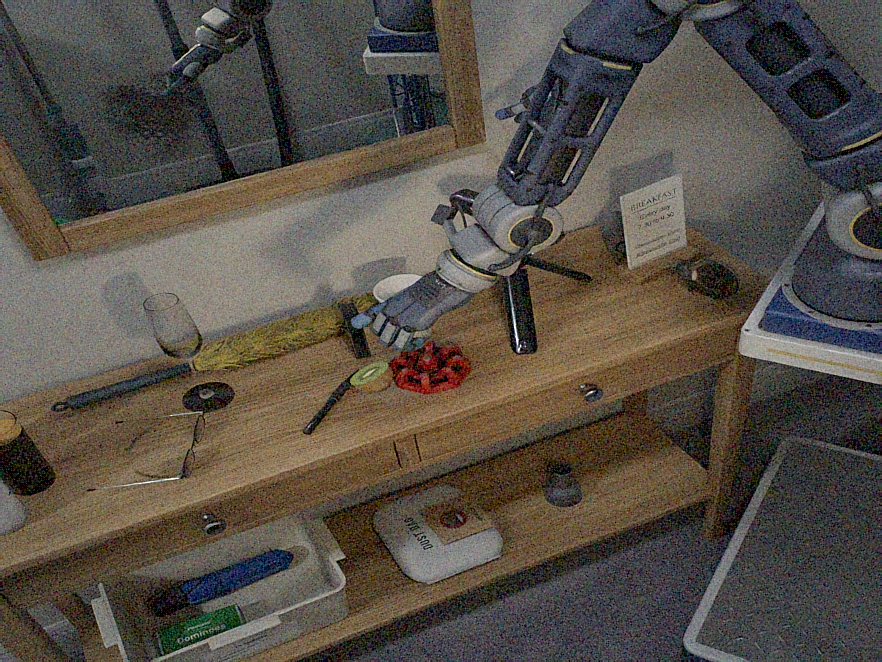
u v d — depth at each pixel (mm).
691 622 1725
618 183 1690
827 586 1758
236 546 1848
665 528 2090
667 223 1550
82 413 1437
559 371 1419
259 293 1544
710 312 1495
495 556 1826
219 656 1674
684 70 1575
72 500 1304
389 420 1370
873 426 2269
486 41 1394
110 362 1523
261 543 1870
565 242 1675
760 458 2221
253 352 1463
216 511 1354
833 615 1713
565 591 1988
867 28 1672
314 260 1542
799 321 1134
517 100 1485
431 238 1607
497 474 2005
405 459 1443
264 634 1682
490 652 1897
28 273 1361
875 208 991
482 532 1855
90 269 1395
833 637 1681
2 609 1312
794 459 1992
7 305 1383
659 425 2260
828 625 1698
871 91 939
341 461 1387
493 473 2008
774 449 2239
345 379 1446
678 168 1723
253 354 1470
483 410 1394
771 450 2237
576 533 1872
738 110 1684
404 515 1902
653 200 1508
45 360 1473
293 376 1461
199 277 1478
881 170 984
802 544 1831
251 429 1380
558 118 937
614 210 1732
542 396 1470
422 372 1424
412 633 1944
